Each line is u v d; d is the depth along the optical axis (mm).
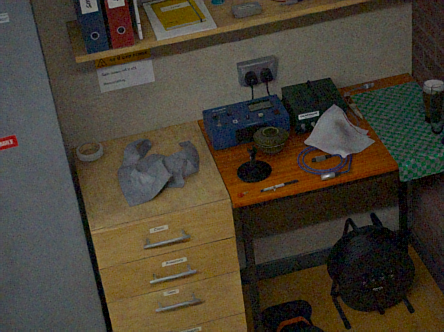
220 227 3646
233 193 3624
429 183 4301
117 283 3669
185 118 4054
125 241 3577
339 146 3748
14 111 3304
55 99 3870
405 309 4347
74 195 3532
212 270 3744
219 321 3887
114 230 3541
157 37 3506
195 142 3916
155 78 3925
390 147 3749
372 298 4257
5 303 3709
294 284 4547
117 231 3546
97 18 3414
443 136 3770
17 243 3582
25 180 3452
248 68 3953
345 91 4100
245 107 3921
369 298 4252
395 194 4527
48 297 3742
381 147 3757
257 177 3665
